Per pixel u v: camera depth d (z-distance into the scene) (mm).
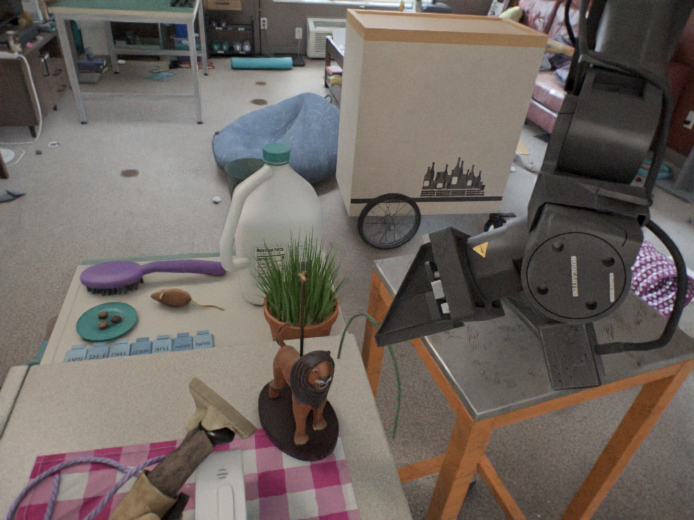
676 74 3495
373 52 1988
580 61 355
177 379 582
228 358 615
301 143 2765
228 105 4114
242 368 603
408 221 2745
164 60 5116
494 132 2286
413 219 2768
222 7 5073
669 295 2235
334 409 563
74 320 789
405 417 1663
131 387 568
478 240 394
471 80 2123
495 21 2372
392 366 1848
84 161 3068
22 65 3024
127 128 3552
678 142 3713
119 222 2526
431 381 1801
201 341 735
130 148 3275
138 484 392
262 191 763
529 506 1437
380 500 479
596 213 312
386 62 2019
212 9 5261
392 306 436
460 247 397
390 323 442
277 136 3111
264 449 514
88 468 484
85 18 3185
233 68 5004
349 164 2354
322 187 3010
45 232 2405
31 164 2984
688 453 1626
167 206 2692
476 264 385
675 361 705
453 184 2411
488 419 610
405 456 1542
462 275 367
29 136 3317
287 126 3074
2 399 543
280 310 728
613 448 870
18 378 567
